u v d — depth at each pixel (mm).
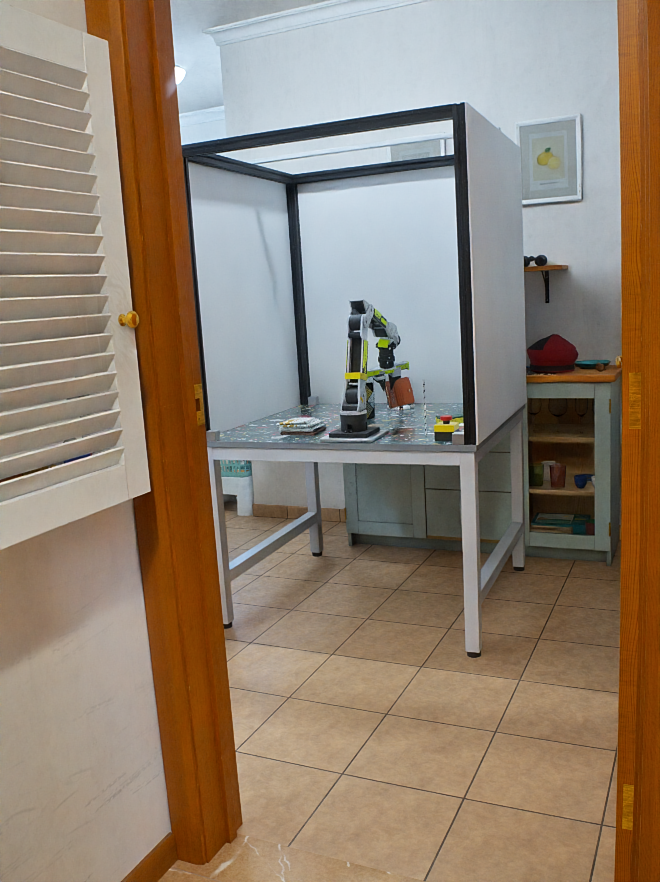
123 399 1428
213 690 1794
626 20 1281
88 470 1369
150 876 1723
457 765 2123
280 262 3620
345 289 3683
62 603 1494
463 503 2658
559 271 3780
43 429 1250
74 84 1308
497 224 2843
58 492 1287
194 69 4959
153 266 1582
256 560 3325
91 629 1567
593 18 3510
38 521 1248
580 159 3629
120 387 1420
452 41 3783
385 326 3026
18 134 1203
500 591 3333
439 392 3603
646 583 1280
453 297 3499
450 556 3814
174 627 1693
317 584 3552
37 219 1238
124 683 1660
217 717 1804
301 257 3730
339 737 2299
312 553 3952
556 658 2699
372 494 3945
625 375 1387
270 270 3532
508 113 3740
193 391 1696
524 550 3559
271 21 4107
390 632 2999
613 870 1690
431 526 3840
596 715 2321
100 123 1354
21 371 1212
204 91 5499
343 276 3675
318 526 3907
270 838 1874
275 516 4683
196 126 6135
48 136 1255
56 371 1288
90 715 1567
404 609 3210
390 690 2557
